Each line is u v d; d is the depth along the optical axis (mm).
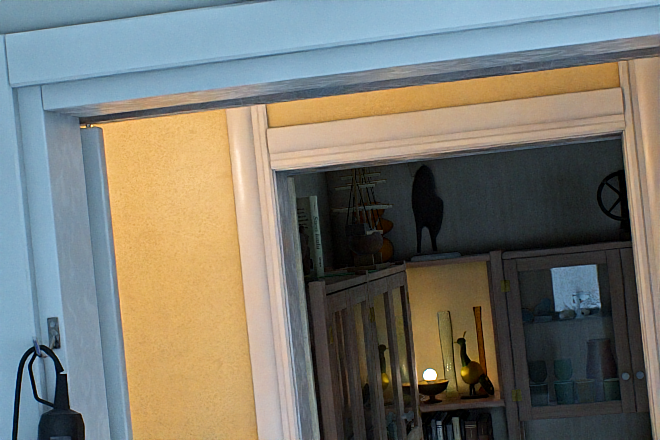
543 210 4952
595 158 4918
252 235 2429
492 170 4985
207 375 2463
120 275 2493
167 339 2477
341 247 5087
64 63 1328
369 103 2409
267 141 2431
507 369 4648
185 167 2470
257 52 1293
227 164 2456
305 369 2524
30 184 1353
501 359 4652
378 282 3900
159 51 1310
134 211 2488
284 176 2516
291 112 2434
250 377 2449
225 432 2457
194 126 2467
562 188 4939
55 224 1352
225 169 2457
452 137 2372
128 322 2490
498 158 4981
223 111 2457
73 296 1380
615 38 1250
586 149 4924
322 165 2424
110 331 1513
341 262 5087
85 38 1324
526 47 1264
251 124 2436
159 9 1336
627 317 4577
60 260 1355
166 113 1498
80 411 1367
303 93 1470
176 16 1307
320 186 4960
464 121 2360
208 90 1326
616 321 4583
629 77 2317
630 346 4575
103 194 1515
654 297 2311
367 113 2410
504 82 2366
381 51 1289
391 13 1270
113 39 1319
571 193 4934
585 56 1416
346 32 1277
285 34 1288
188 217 2469
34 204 1352
